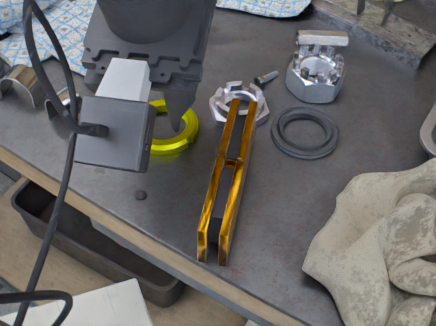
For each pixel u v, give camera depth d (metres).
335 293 0.346
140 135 0.316
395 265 0.351
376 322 0.323
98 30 0.348
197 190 0.415
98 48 0.343
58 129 0.451
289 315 0.353
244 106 0.474
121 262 1.083
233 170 0.382
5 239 1.109
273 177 0.425
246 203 0.408
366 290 0.329
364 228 0.386
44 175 0.432
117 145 0.317
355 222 0.385
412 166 0.436
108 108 0.318
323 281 0.354
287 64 0.513
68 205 1.168
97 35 0.346
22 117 0.459
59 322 0.298
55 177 0.418
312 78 0.466
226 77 0.498
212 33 0.541
